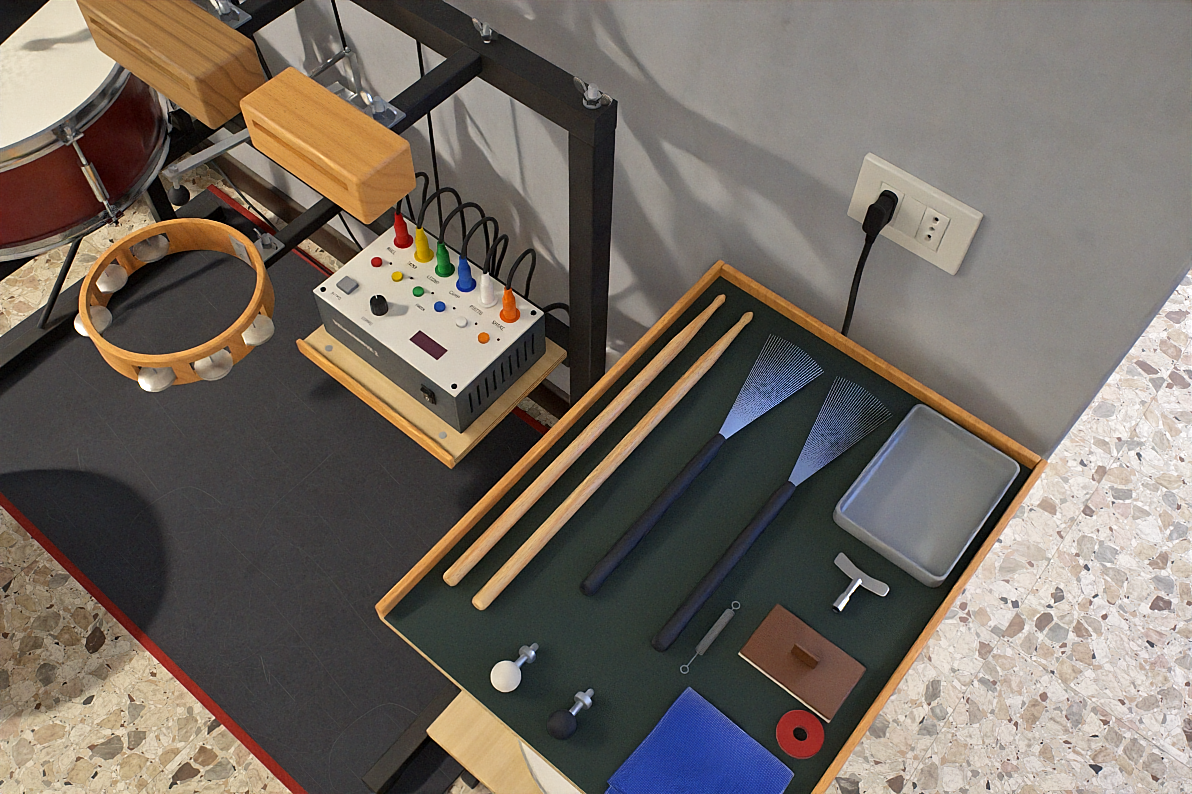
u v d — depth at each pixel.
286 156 0.844
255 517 1.687
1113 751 1.513
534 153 1.336
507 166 1.398
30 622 1.596
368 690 1.542
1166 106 0.761
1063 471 1.756
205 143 2.032
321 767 1.483
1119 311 0.908
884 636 0.912
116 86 1.206
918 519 0.969
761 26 0.959
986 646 1.594
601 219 0.995
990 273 0.975
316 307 1.911
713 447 0.994
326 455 1.749
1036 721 1.535
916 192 0.957
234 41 0.873
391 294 1.131
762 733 0.867
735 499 0.981
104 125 1.213
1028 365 1.020
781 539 0.960
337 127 0.821
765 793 0.832
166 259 1.966
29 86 1.206
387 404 1.150
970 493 0.984
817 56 0.940
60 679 1.550
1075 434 1.794
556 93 0.897
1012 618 1.618
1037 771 1.497
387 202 0.834
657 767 0.845
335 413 1.792
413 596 0.927
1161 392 1.842
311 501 1.703
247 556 1.651
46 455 1.742
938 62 0.862
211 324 1.888
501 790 1.187
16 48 1.241
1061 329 0.963
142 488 1.712
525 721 0.870
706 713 0.862
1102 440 1.789
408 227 1.182
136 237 1.222
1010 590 1.643
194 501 1.701
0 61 1.228
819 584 0.937
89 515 1.685
